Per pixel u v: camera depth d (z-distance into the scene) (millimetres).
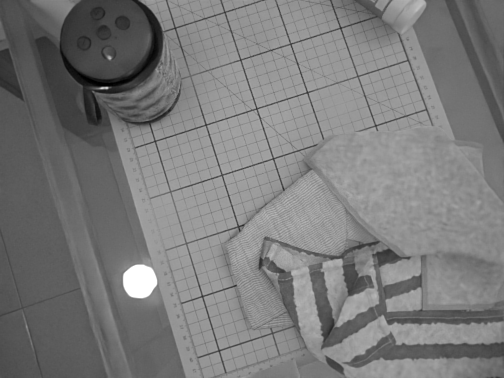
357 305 486
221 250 520
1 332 1495
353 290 484
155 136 535
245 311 507
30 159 1550
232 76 541
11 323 1497
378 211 508
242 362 508
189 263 520
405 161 508
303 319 490
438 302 506
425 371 493
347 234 510
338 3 547
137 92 434
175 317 514
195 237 522
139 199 528
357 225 516
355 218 508
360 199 509
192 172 530
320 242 513
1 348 1489
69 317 1495
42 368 1481
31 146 1555
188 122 536
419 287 509
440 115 531
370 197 509
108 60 409
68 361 1481
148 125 537
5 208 1535
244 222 523
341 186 508
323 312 493
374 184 508
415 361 495
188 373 508
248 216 524
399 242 488
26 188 1540
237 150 532
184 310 515
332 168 508
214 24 547
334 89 537
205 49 544
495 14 1570
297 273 484
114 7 412
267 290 505
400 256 484
